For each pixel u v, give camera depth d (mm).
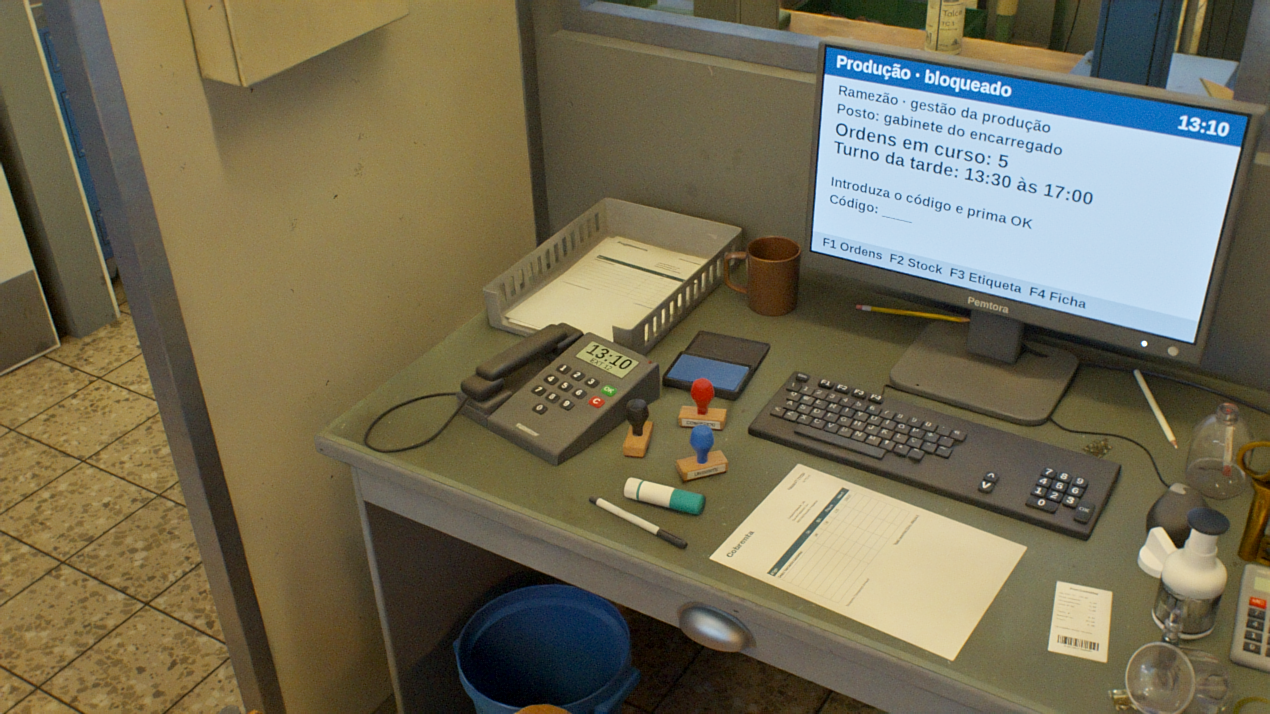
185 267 1644
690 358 1831
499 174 2166
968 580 1457
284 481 1910
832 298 1986
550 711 1708
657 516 1567
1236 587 1435
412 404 1782
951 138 1648
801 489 1601
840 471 1629
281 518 1926
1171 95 1497
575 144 2209
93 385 3223
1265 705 1295
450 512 1684
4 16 2995
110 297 3456
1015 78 1574
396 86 1892
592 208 2125
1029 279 1673
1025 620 1403
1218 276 1547
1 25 2995
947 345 1843
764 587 1458
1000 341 1786
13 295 3212
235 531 1843
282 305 1810
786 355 1856
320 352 1903
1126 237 1584
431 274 2080
